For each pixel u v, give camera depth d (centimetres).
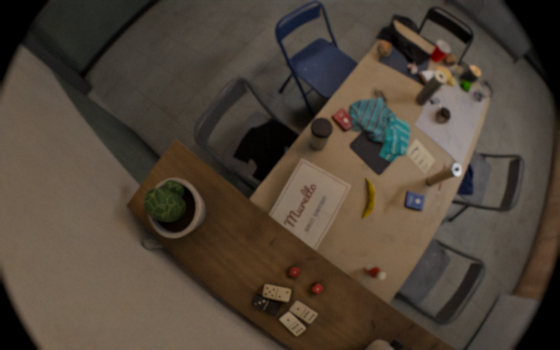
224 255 46.2
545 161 173.5
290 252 45.7
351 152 112.0
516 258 159.4
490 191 174.4
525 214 166.4
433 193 106.3
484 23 193.8
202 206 43.5
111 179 59.2
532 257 149.4
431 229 103.3
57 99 69.6
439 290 163.3
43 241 19.8
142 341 20.9
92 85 218.4
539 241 144.7
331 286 44.0
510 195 106.0
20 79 44.0
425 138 111.4
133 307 25.2
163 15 229.9
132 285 29.3
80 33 178.5
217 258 46.1
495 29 186.1
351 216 106.9
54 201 28.0
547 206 156.9
